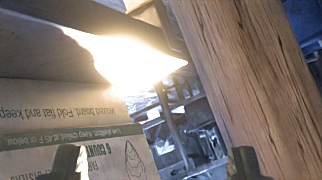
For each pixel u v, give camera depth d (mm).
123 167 517
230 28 1314
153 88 5196
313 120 1270
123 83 596
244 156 221
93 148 484
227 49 1313
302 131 1263
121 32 473
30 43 375
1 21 324
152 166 570
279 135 1260
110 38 435
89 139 484
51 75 467
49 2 374
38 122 440
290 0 3861
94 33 411
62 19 372
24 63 411
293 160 1253
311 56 4297
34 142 415
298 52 1331
